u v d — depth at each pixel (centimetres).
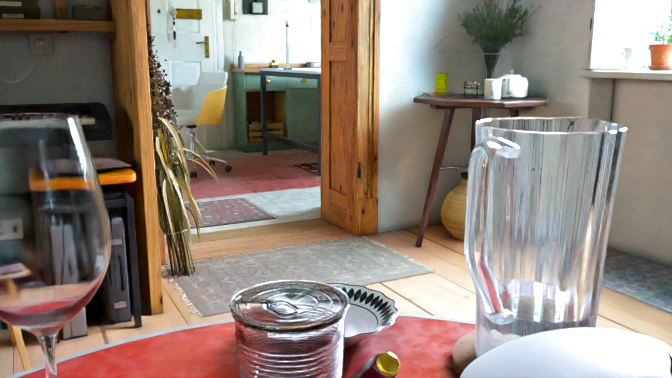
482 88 353.1
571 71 299.8
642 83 286.4
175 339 57.8
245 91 598.0
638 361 31.6
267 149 599.1
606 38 282.6
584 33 290.9
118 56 239.7
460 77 344.5
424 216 308.0
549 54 311.1
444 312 231.5
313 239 322.2
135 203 237.0
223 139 630.0
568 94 302.8
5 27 222.1
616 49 285.7
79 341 207.5
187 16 588.5
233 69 615.8
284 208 389.1
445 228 344.4
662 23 262.1
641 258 292.2
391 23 317.7
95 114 221.3
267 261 286.8
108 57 258.4
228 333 59.1
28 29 225.6
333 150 345.7
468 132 354.5
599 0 276.5
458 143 352.7
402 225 345.3
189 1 587.6
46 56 247.7
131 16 206.0
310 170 515.9
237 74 610.8
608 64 285.2
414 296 246.8
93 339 209.0
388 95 325.0
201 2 592.5
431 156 345.6
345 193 337.6
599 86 294.3
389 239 323.5
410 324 61.1
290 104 620.1
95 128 217.6
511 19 304.1
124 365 52.9
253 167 532.3
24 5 226.2
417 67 330.1
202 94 518.7
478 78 350.4
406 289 254.2
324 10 337.0
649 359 31.8
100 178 202.2
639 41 288.4
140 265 240.6
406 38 323.5
